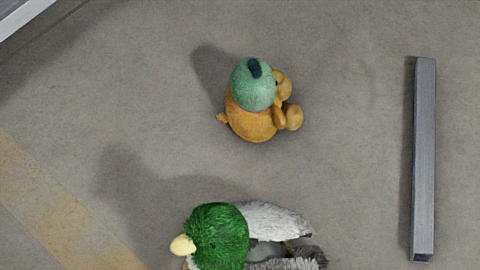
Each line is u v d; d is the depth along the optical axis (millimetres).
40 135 1417
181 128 1427
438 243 1335
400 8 1551
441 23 1537
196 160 1399
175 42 1508
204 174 1387
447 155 1409
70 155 1400
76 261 1313
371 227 1347
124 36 1513
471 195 1375
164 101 1451
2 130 1420
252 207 1223
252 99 1346
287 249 1257
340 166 1397
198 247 1105
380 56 1501
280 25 1529
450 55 1504
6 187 1371
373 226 1348
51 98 1451
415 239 1309
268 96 1351
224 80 1472
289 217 1228
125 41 1508
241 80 1345
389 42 1515
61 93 1456
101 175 1384
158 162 1396
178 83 1468
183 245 1105
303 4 1552
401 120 1440
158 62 1488
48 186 1373
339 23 1533
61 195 1365
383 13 1545
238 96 1355
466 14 1548
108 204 1360
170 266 1312
